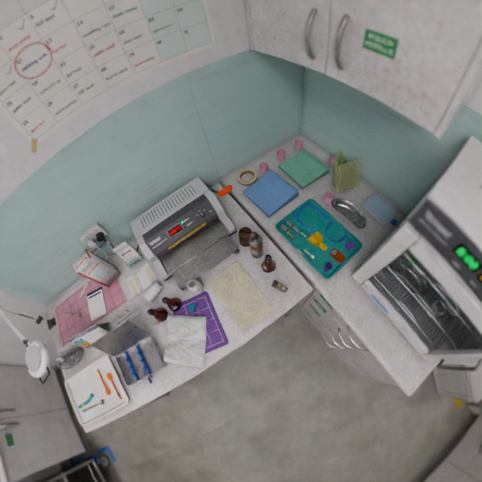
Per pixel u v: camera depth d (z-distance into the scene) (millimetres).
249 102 908
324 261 890
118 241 1041
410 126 656
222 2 511
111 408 699
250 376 1448
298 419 1244
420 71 308
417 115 381
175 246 976
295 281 874
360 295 802
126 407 703
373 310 764
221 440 1232
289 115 1113
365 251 882
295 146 1207
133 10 407
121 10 390
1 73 308
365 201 987
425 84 318
